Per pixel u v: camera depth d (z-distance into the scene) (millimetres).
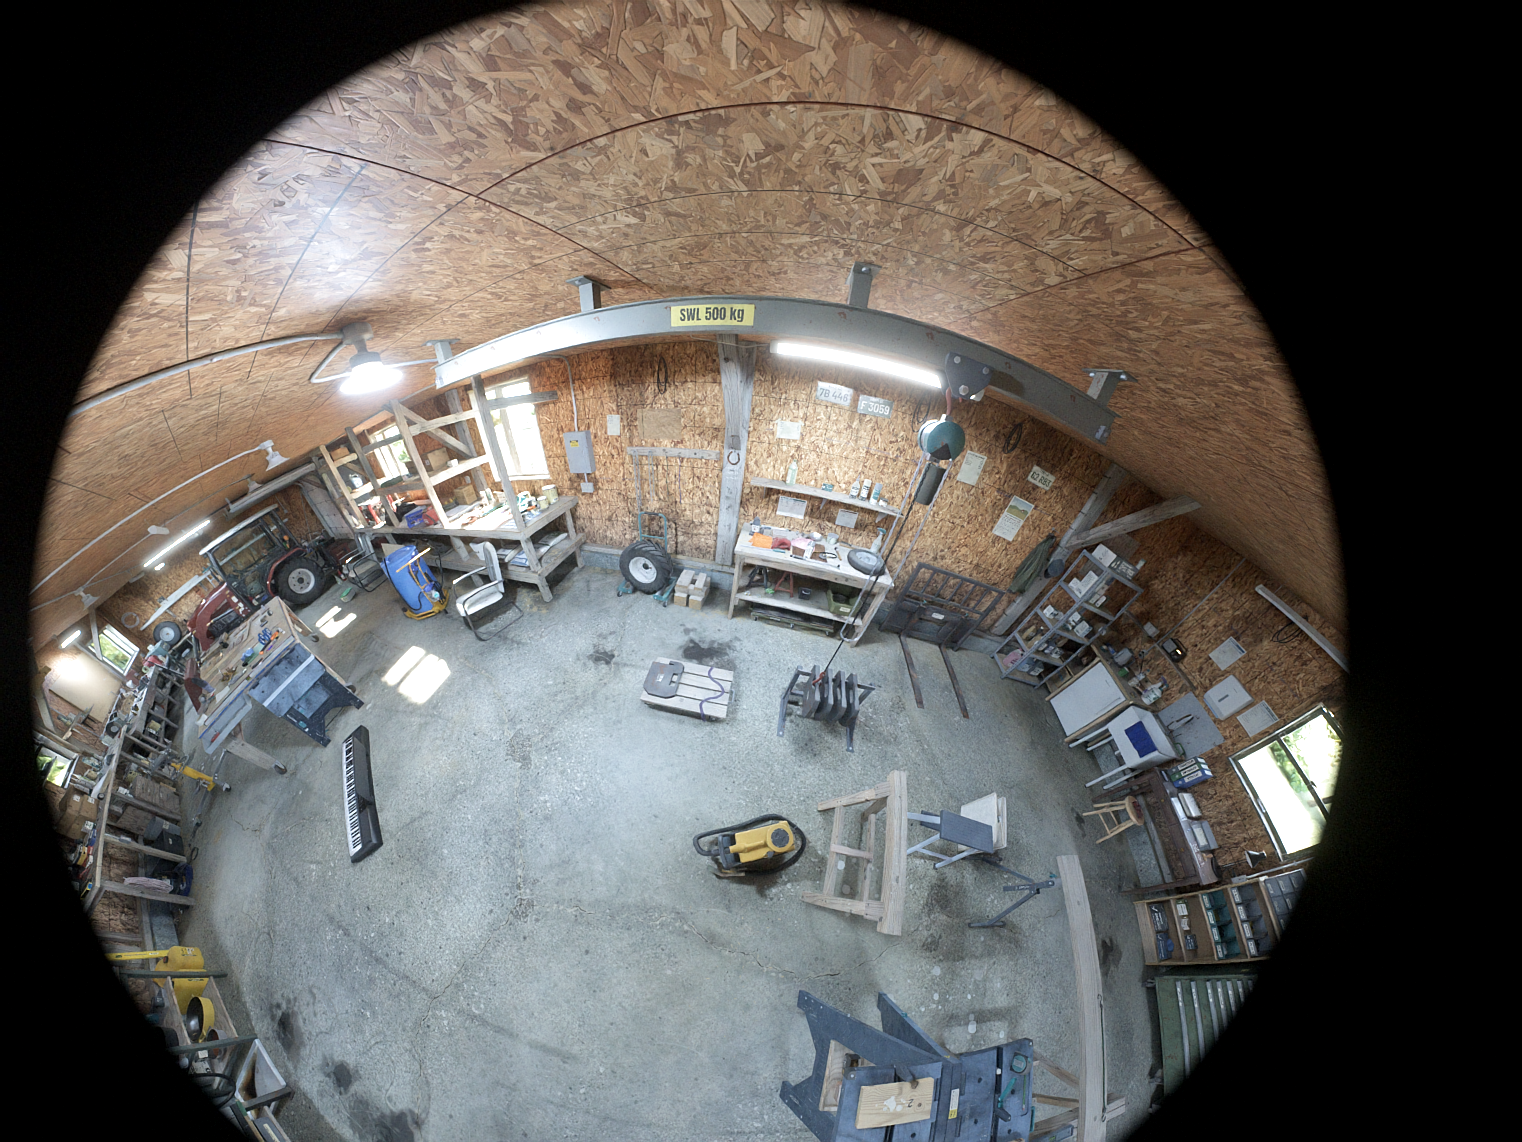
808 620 2949
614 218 302
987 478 1686
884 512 2118
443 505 3459
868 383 1602
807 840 1620
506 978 969
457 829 1541
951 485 1876
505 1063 623
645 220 319
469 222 209
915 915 1192
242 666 1236
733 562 3286
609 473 2863
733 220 317
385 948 884
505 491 2184
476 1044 659
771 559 2383
